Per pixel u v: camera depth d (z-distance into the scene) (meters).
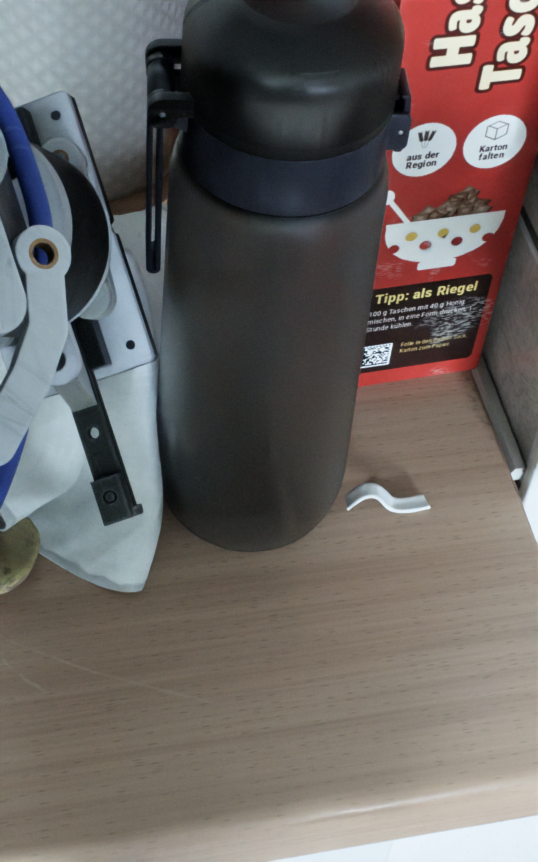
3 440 0.305
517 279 0.588
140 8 0.610
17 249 0.314
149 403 0.529
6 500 0.527
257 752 0.511
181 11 0.639
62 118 0.447
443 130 0.519
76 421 0.441
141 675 0.527
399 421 0.612
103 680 0.524
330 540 0.571
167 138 0.683
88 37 0.609
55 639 0.533
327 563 0.564
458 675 0.537
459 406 0.620
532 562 0.572
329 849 0.522
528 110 0.522
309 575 0.560
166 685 0.525
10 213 0.321
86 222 0.395
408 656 0.540
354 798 0.503
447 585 0.562
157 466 0.538
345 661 0.537
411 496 0.585
